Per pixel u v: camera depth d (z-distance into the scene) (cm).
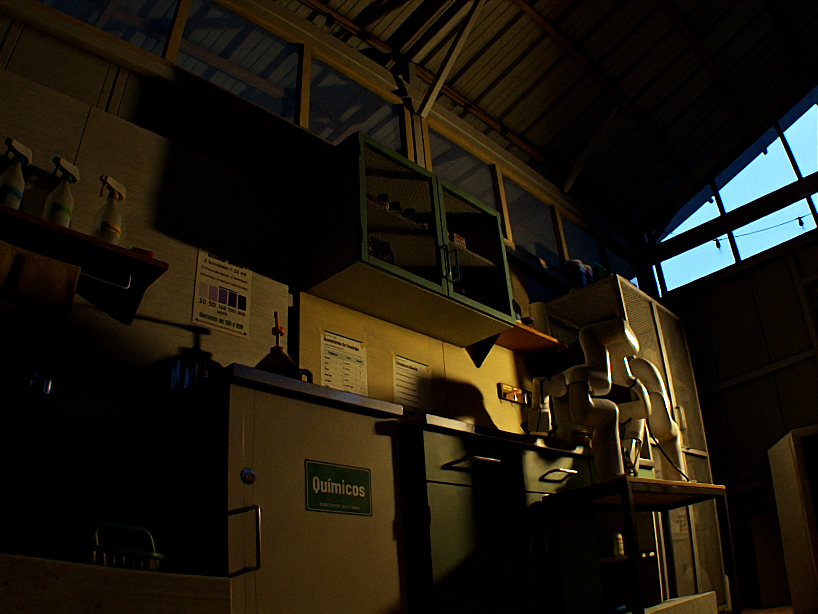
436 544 161.5
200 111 235.1
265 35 302.5
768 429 409.1
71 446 152.8
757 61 435.8
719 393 446.2
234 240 218.8
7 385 144.8
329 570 139.1
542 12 365.7
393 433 169.7
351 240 222.6
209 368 194.2
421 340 272.2
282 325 221.5
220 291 207.1
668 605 191.9
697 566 285.7
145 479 158.5
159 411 161.1
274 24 279.2
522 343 311.7
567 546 203.5
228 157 238.0
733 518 408.1
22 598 85.0
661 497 231.3
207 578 111.1
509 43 378.7
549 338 309.7
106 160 190.1
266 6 278.2
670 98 447.3
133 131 201.4
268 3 280.1
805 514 227.2
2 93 167.1
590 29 386.8
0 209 141.6
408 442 175.4
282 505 137.1
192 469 141.1
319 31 301.2
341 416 158.9
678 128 473.4
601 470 203.4
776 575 326.9
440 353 278.3
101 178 175.2
